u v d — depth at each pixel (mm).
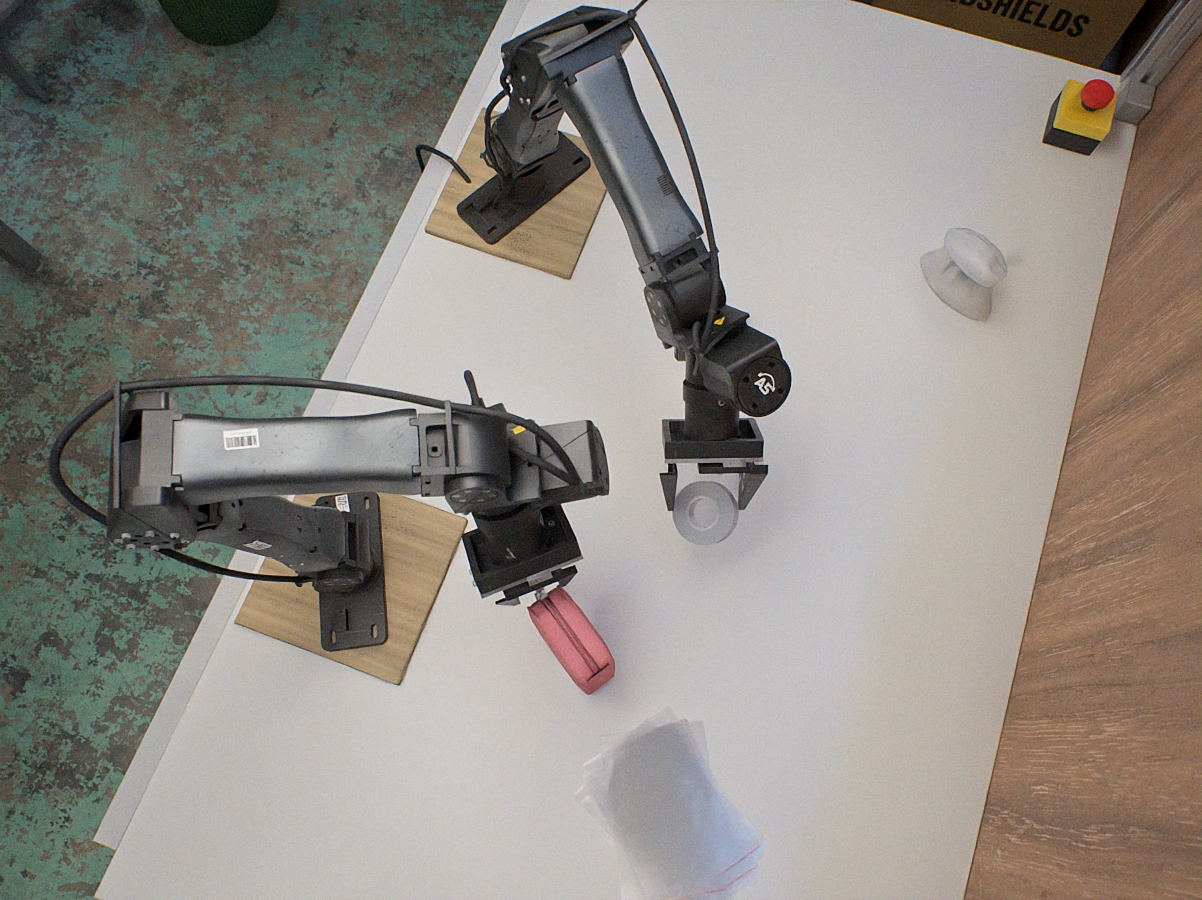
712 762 990
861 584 1049
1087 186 1209
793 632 1032
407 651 1015
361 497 1058
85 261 2042
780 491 1083
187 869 958
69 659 1778
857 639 1030
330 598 1023
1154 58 1177
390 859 961
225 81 2189
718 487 962
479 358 1135
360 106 2168
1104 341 1093
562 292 1162
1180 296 933
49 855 1671
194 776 986
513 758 991
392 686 1015
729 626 1034
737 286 1165
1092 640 867
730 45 1278
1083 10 1827
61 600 1813
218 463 621
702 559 1058
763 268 1172
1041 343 1140
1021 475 1088
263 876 956
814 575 1052
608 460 1094
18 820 1689
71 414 1932
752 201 1202
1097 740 796
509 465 682
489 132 1054
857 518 1072
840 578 1051
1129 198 1174
